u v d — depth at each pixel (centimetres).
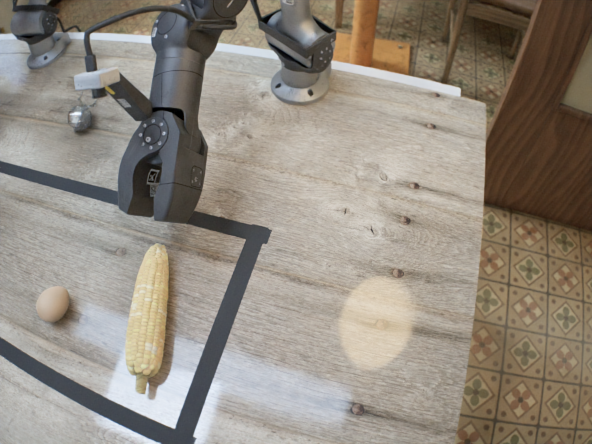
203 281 56.9
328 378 50.0
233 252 59.3
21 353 50.3
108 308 54.5
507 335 123.3
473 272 57.4
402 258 58.8
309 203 63.8
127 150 49.3
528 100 109.1
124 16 39.9
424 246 59.8
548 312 126.8
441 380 49.5
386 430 46.4
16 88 81.6
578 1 79.1
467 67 194.2
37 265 57.8
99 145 70.7
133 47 86.7
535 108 110.3
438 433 45.9
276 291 56.2
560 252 138.9
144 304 50.5
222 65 81.9
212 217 62.4
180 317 54.1
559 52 93.2
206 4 49.1
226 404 48.2
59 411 46.5
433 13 221.6
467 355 51.1
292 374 50.3
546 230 143.9
